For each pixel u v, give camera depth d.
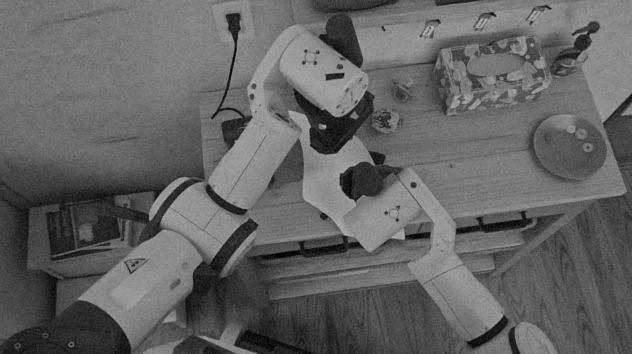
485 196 1.198
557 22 1.247
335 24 0.718
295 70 0.725
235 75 1.269
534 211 1.291
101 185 1.710
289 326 1.958
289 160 1.239
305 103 0.789
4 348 0.559
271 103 0.777
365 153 1.006
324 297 1.990
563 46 1.325
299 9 1.009
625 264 2.004
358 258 1.623
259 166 0.755
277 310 1.978
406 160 1.232
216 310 1.984
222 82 1.287
